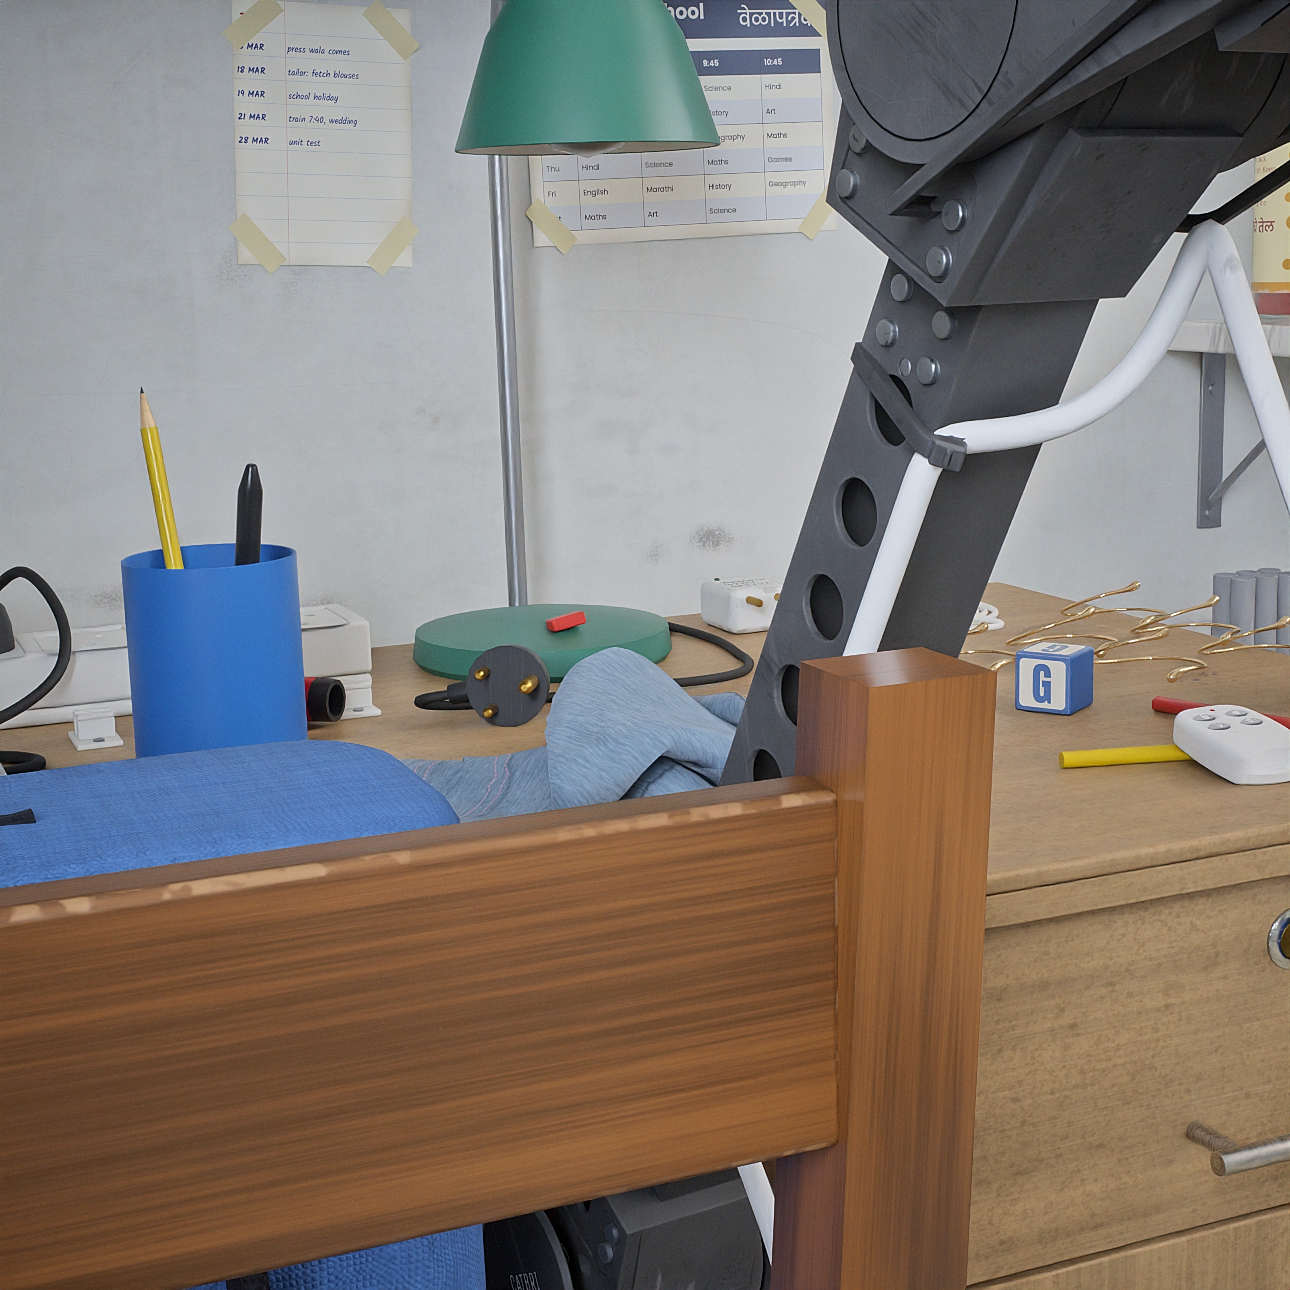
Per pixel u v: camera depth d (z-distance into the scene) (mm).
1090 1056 799
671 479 1295
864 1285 413
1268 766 860
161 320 1154
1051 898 761
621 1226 568
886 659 401
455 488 1239
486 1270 625
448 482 1237
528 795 829
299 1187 361
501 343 1166
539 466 1258
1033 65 353
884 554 434
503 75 980
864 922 389
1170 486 1450
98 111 1122
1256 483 1479
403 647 1209
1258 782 855
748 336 1300
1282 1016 835
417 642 1143
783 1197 432
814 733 399
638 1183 388
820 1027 399
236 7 1140
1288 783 857
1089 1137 805
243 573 879
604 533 1283
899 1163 408
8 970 334
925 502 428
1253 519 1484
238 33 1143
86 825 475
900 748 382
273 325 1179
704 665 1132
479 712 1001
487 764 863
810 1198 420
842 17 397
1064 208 384
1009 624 1226
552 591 1276
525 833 369
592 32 967
